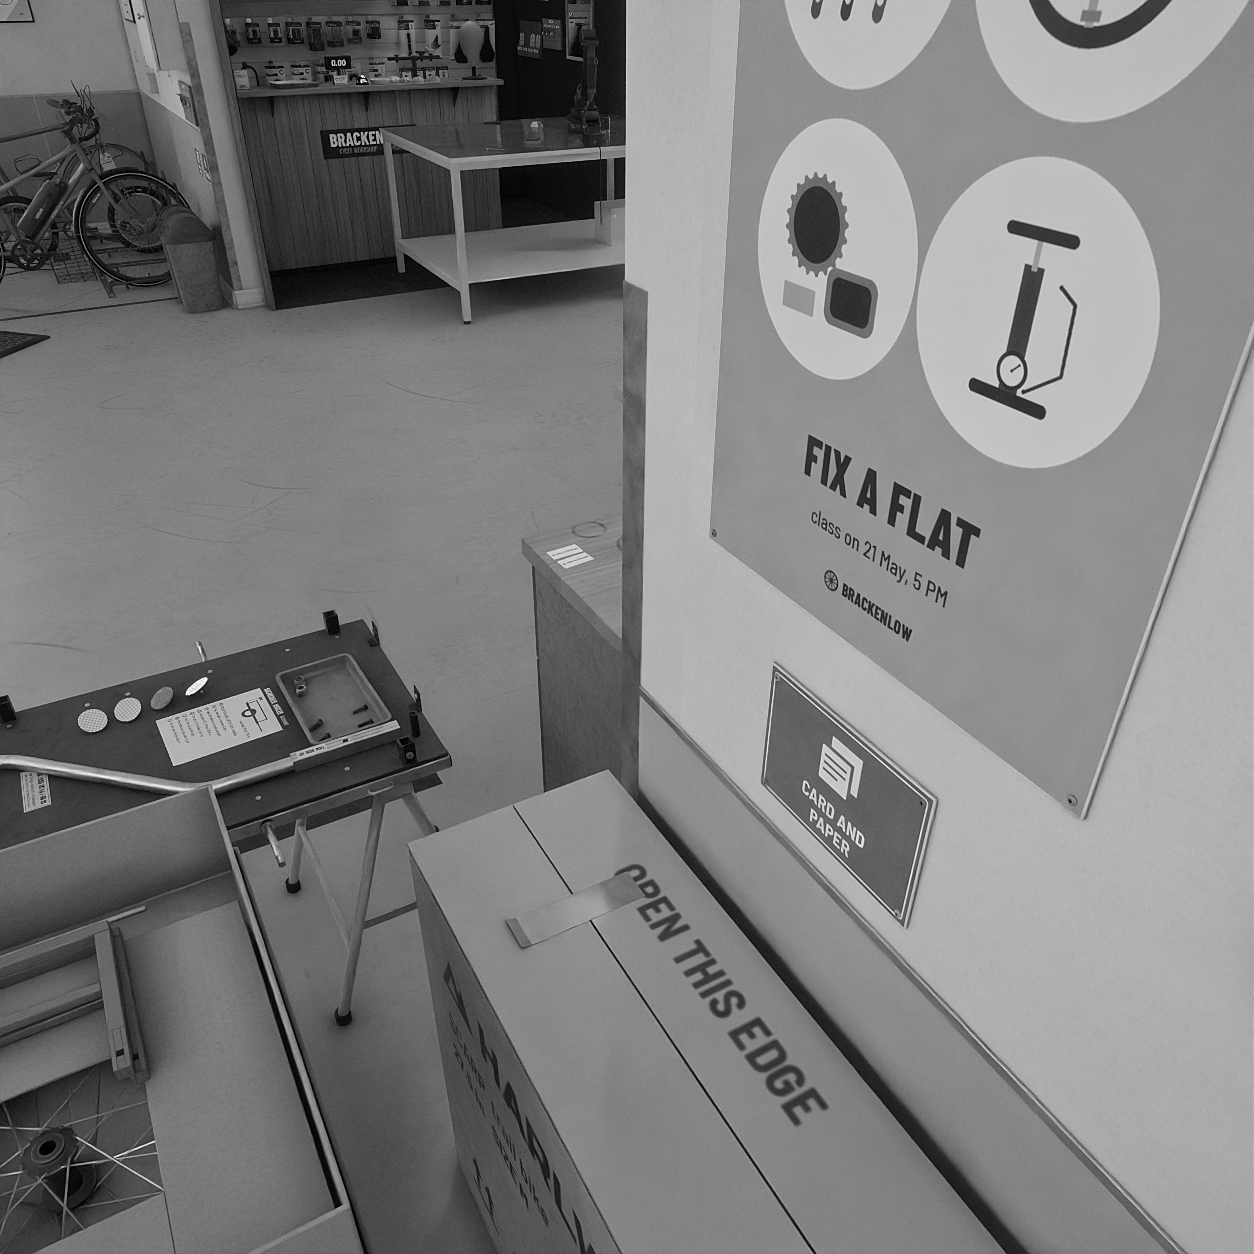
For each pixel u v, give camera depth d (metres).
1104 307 0.616
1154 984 0.731
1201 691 0.634
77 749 1.780
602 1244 0.999
